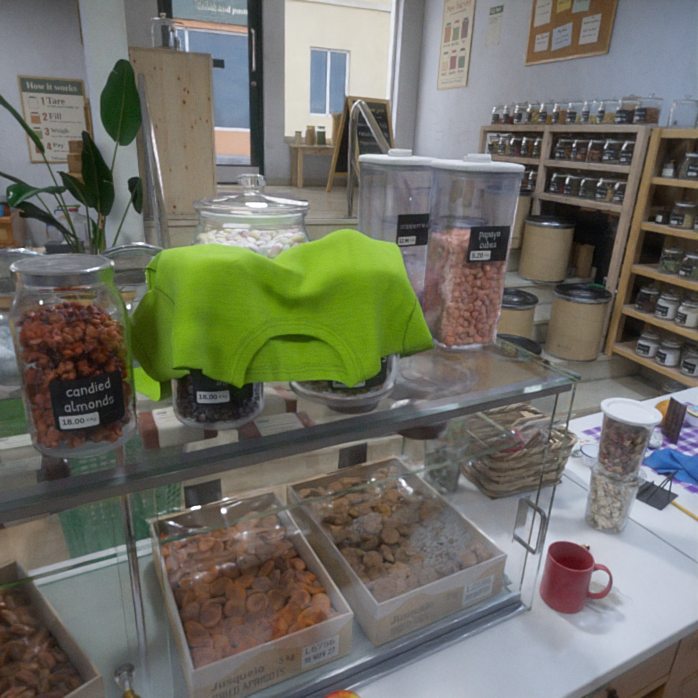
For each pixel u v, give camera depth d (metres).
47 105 5.198
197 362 0.568
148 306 0.635
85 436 0.590
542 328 3.793
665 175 3.221
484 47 5.158
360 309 0.662
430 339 0.699
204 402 0.635
